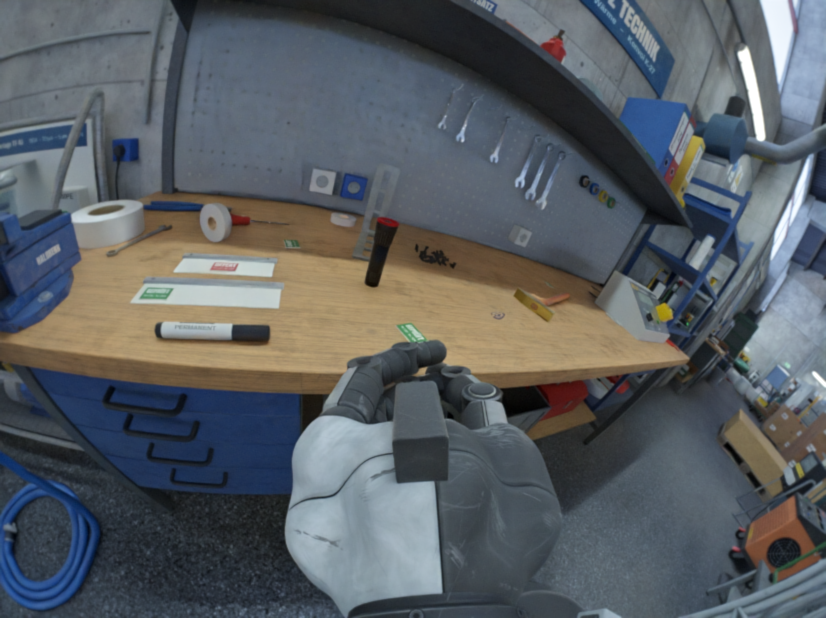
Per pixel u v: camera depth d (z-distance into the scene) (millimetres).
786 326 6586
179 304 264
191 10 260
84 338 163
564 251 1213
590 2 458
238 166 616
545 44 418
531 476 84
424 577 50
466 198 909
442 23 382
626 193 1072
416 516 58
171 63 339
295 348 284
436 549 54
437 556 53
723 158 791
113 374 181
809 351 5236
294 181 706
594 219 1131
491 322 497
